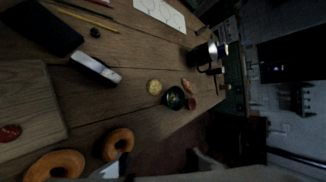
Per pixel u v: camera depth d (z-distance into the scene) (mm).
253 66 1745
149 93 344
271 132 1585
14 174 135
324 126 1113
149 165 1115
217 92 833
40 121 156
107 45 257
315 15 1040
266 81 1686
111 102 256
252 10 1611
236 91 1630
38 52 168
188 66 542
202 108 627
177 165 1457
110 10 267
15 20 133
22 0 150
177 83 461
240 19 1792
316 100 1164
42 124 158
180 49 499
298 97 1189
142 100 323
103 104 243
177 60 474
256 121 1798
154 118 352
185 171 1588
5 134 125
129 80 296
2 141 122
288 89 1396
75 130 201
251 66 1771
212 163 75
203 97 649
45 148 167
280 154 1312
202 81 656
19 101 140
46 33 161
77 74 210
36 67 156
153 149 1172
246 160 1813
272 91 1565
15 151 132
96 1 237
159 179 54
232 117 2182
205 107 661
